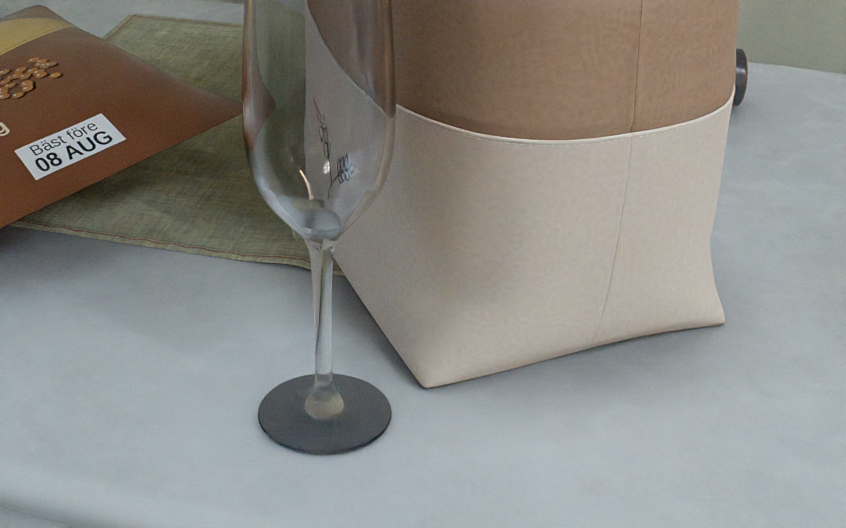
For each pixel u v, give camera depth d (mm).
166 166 841
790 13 1064
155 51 999
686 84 598
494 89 583
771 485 586
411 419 628
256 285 727
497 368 651
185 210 794
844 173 845
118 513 576
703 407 636
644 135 598
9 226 777
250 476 591
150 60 985
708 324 692
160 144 760
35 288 720
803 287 728
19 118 764
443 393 646
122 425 620
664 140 604
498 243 612
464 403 639
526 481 590
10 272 733
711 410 634
